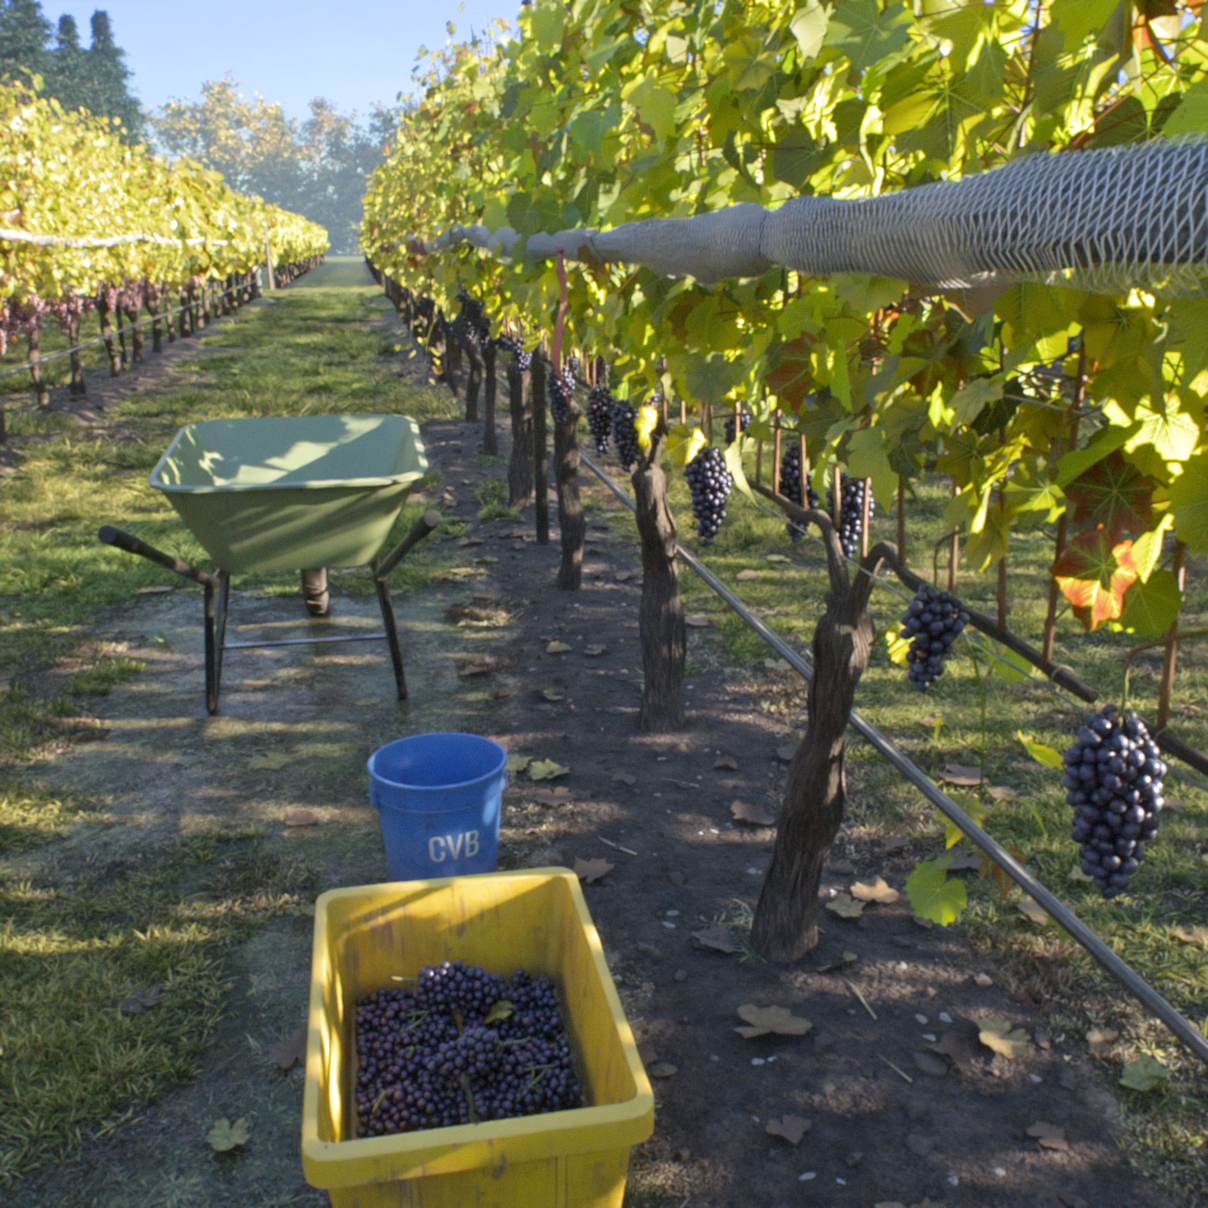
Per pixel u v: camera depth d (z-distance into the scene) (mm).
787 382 1419
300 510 2961
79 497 5608
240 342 14736
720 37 1687
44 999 1918
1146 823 938
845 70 1382
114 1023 1873
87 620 3839
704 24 1745
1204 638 3625
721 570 4373
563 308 2096
